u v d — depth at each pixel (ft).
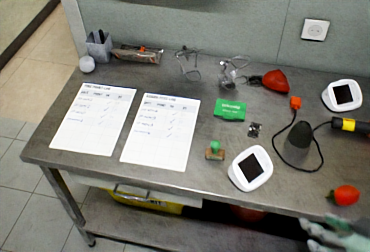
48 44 9.281
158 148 3.714
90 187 6.418
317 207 3.269
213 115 4.012
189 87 4.348
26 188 6.400
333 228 4.854
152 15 4.509
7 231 5.857
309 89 4.330
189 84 4.385
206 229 5.113
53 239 5.767
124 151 3.688
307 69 4.584
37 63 8.759
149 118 3.998
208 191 3.379
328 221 2.499
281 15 4.107
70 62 8.787
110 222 5.183
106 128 3.897
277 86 4.237
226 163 3.595
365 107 4.128
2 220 5.987
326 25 4.025
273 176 3.493
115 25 4.764
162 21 4.544
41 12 9.837
